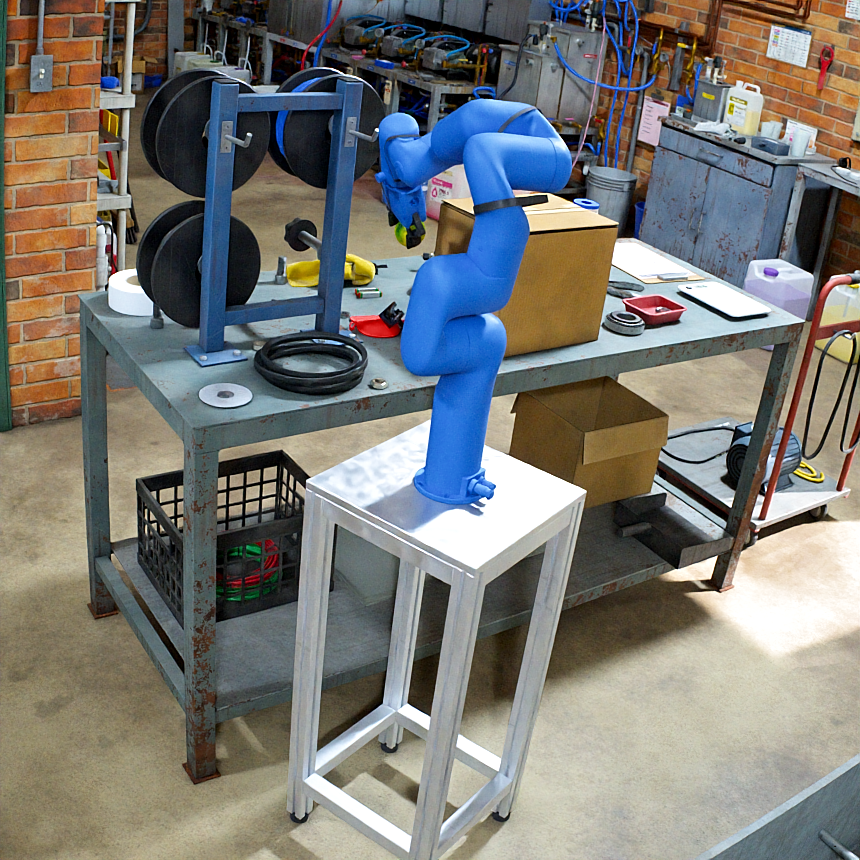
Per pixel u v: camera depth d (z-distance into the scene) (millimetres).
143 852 2043
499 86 6640
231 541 2378
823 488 3548
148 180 6476
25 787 2141
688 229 5646
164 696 2477
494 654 2785
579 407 3367
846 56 5155
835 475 3956
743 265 5374
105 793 2170
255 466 2693
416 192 2045
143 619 2435
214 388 1998
